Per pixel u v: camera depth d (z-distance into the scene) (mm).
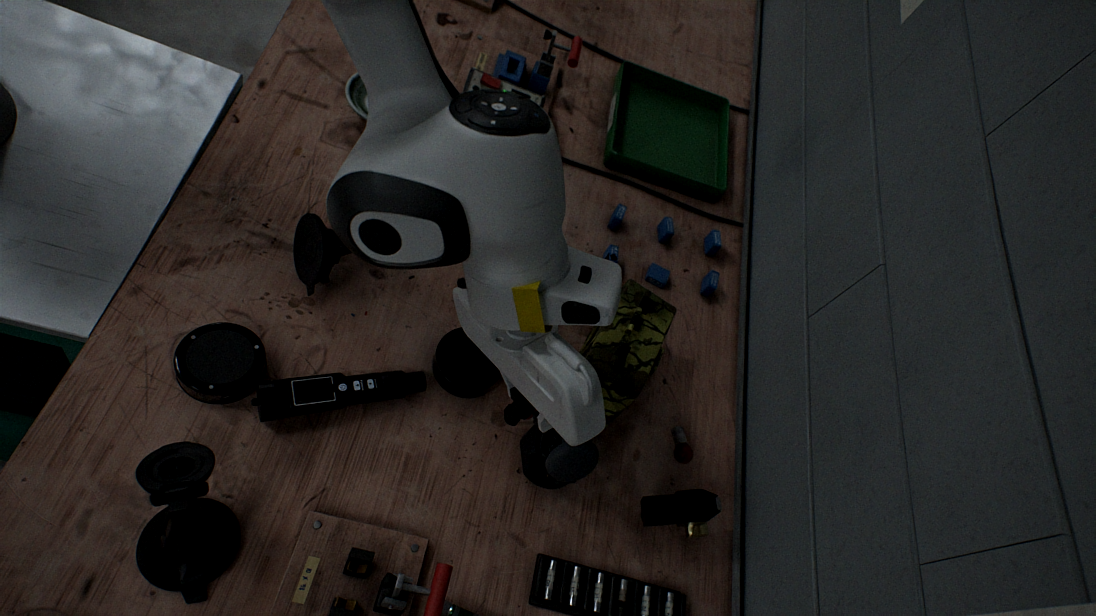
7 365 1131
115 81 913
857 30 1009
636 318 823
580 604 762
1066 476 514
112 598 648
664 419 908
